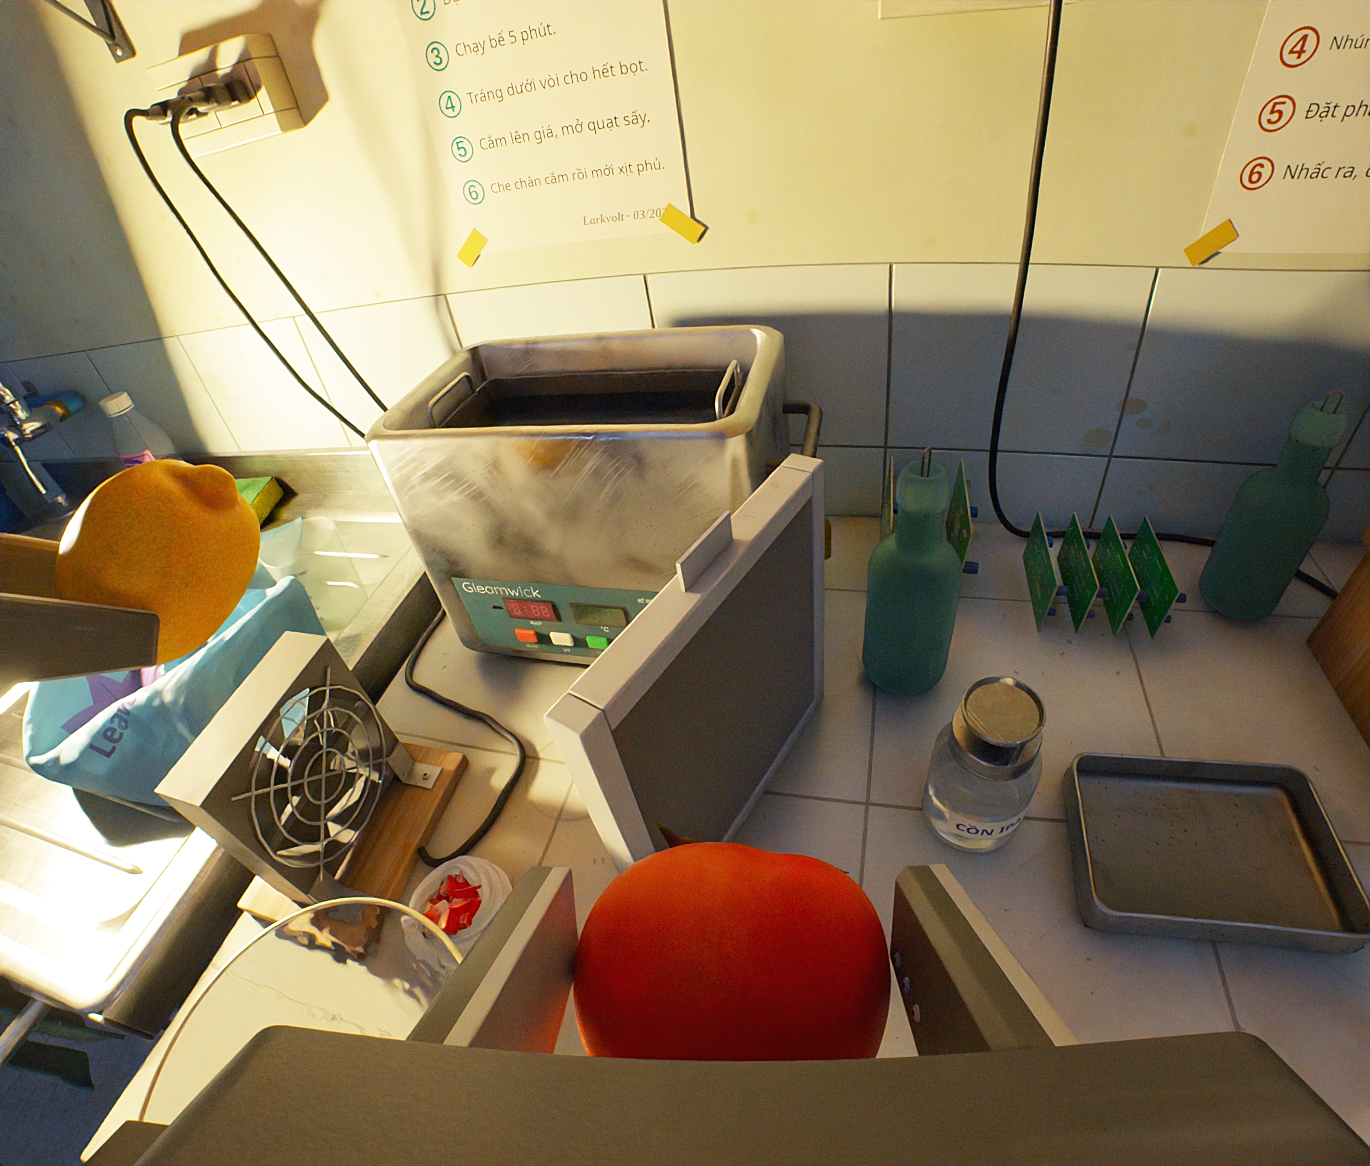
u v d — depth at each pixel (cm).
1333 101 34.0
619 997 9.4
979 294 47.7
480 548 45.4
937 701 46.1
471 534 44.7
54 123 54.0
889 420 56.6
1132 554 51.3
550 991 9.7
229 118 47.5
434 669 55.1
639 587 44.2
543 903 9.9
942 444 56.8
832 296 50.7
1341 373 43.5
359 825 40.7
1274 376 45.1
